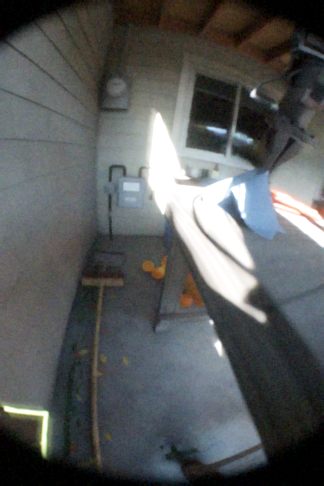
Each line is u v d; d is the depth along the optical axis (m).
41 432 0.207
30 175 0.444
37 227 0.539
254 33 0.520
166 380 0.587
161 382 0.575
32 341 0.408
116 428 0.339
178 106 1.185
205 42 0.802
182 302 1.032
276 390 0.069
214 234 0.201
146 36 0.735
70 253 0.930
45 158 0.525
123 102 1.052
